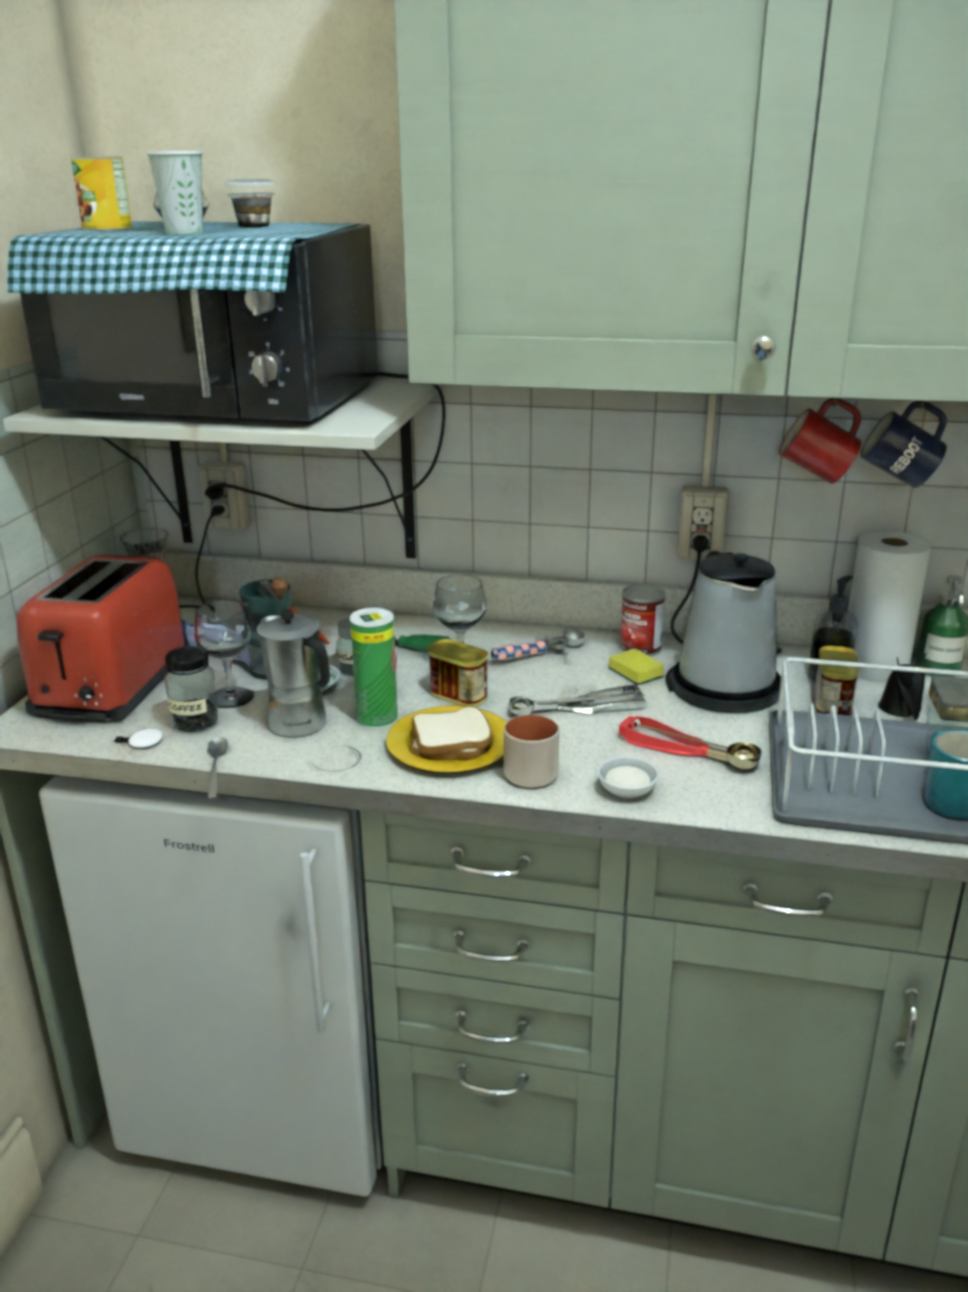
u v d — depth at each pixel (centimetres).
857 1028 159.2
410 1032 178.0
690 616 176.0
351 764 161.4
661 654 193.8
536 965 166.5
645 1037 167.6
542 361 155.3
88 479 198.5
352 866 167.2
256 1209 197.1
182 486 211.7
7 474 175.8
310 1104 186.8
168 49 178.9
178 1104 194.2
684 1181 179.9
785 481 186.7
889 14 129.5
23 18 171.3
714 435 186.0
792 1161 172.9
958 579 179.2
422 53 141.9
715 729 169.5
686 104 138.6
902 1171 168.4
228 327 156.5
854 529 187.7
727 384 151.1
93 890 176.3
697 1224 192.3
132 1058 191.6
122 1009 186.8
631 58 137.7
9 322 173.4
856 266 141.5
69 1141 210.9
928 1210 170.0
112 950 181.2
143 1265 187.9
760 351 145.3
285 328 154.5
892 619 178.2
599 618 202.8
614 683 183.9
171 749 165.9
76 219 188.8
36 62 175.2
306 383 157.4
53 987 194.4
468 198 148.9
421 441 197.7
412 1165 191.5
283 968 174.6
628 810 149.7
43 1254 190.0
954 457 179.2
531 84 141.4
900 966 152.1
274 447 204.5
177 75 180.3
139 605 176.7
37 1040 197.7
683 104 138.6
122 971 182.8
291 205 185.2
